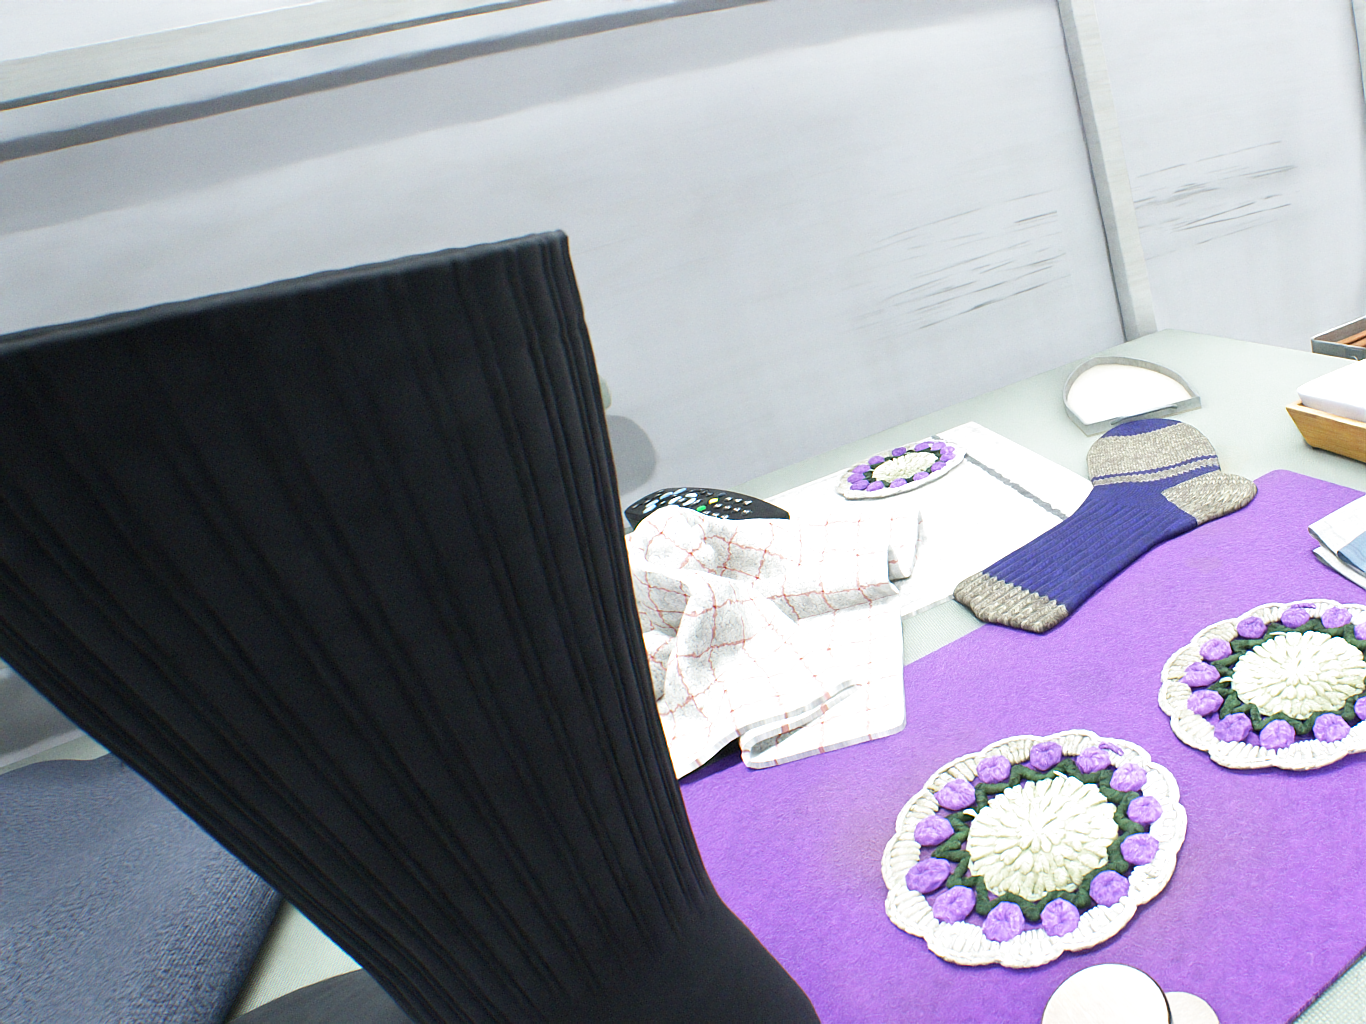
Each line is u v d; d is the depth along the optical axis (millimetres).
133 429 82
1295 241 1185
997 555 546
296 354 91
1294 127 1136
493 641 120
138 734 99
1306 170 1165
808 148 836
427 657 112
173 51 537
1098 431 727
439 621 112
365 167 650
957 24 877
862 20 828
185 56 542
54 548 83
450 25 655
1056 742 355
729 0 761
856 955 273
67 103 540
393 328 100
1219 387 778
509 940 137
